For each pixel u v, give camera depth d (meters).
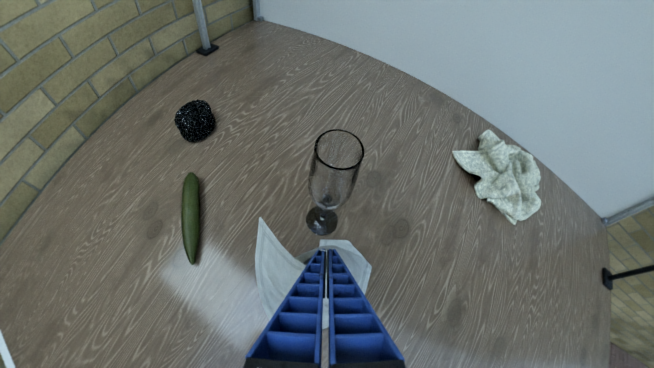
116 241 0.354
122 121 0.498
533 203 0.454
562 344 0.318
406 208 0.461
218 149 0.483
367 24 0.631
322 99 0.585
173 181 0.434
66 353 0.219
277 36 0.737
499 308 0.369
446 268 0.407
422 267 0.405
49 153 0.372
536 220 0.482
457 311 0.366
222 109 0.540
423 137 0.561
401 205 0.463
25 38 0.206
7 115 0.234
